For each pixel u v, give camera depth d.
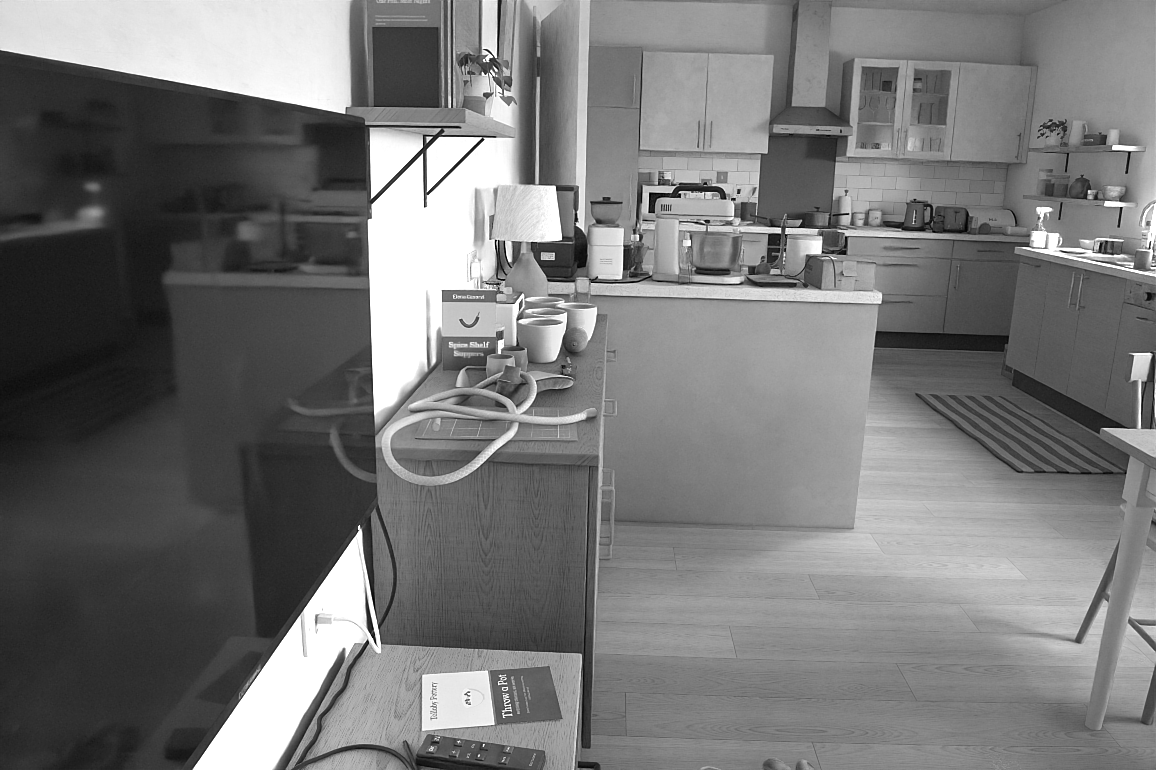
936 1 6.172
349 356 1.128
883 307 6.534
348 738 1.237
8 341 0.474
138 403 0.616
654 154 6.874
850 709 2.156
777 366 3.126
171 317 0.660
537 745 1.236
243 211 0.785
